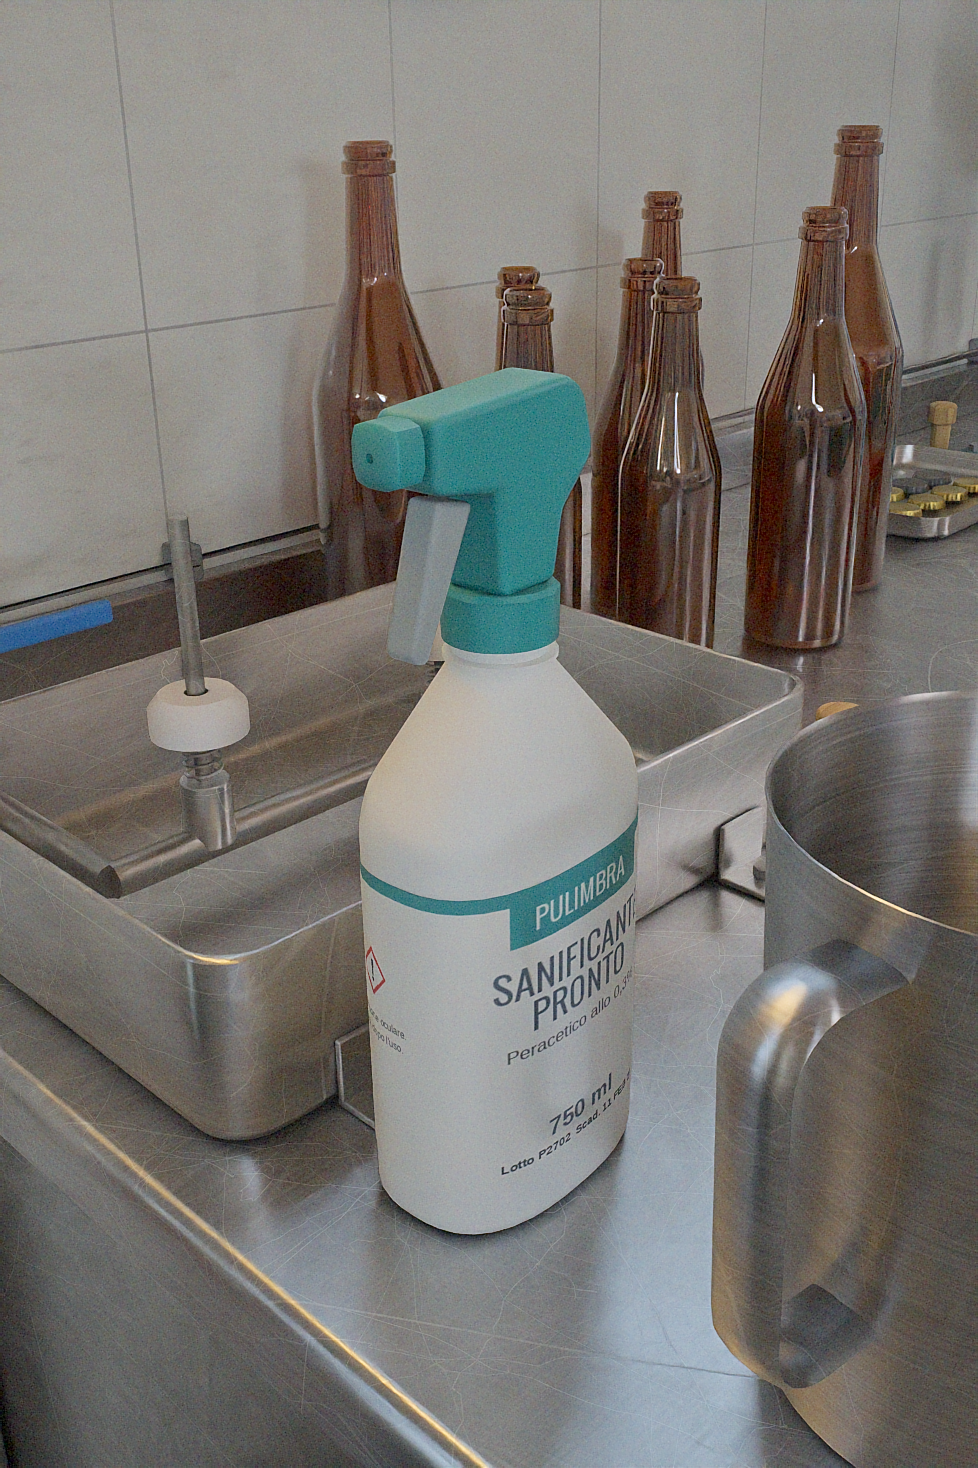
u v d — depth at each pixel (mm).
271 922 627
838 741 406
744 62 1178
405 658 394
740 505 1245
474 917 413
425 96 963
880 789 421
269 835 699
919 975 312
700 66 1142
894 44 1314
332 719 819
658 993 585
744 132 1202
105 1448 805
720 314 1246
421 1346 424
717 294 1235
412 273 997
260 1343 449
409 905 417
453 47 968
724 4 1142
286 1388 445
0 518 834
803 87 1240
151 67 823
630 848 454
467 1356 420
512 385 392
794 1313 363
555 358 1119
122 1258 700
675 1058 546
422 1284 446
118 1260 705
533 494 402
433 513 384
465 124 993
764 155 1228
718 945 616
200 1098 499
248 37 861
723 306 1246
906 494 1264
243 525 956
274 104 885
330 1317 434
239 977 476
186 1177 491
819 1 1223
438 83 968
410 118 960
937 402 1402
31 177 792
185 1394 695
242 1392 645
